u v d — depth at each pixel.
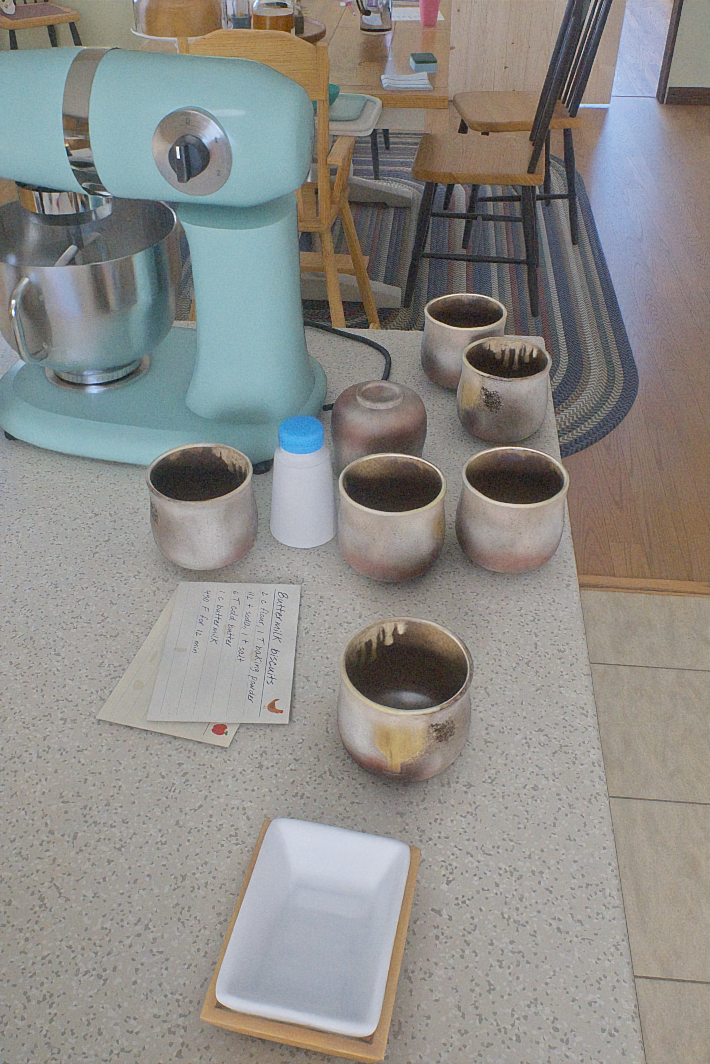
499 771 0.666
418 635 0.667
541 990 0.548
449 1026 0.532
